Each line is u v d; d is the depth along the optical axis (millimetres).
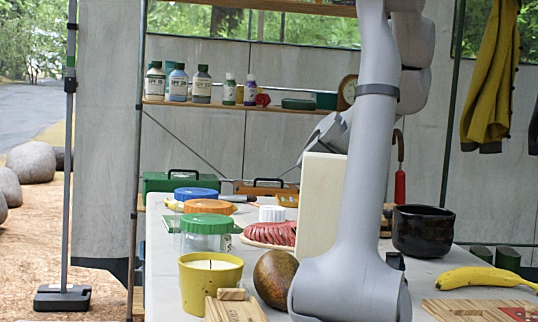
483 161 3420
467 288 1160
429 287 1150
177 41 3081
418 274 1225
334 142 1123
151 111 3077
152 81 2658
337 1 2731
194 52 3091
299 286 714
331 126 1111
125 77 3052
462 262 1331
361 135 740
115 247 3131
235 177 3187
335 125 1111
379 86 744
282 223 1342
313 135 1193
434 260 1332
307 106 2736
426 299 1041
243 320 838
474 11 10286
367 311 695
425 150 3339
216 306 881
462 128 3094
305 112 2707
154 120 2979
